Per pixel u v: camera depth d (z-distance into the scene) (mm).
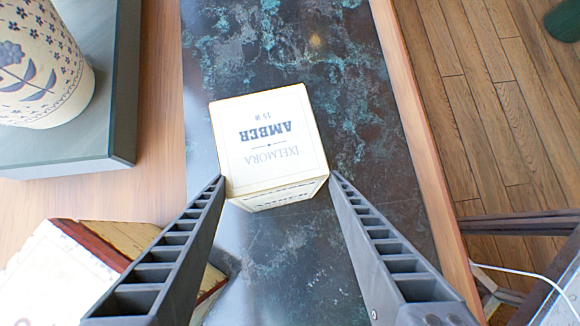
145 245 203
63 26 207
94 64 270
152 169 288
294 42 334
